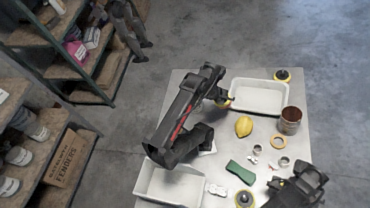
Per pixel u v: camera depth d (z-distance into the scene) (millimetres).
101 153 2156
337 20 2333
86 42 2164
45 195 1922
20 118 1755
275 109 1058
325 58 2127
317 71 2074
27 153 1632
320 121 1826
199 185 954
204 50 2559
